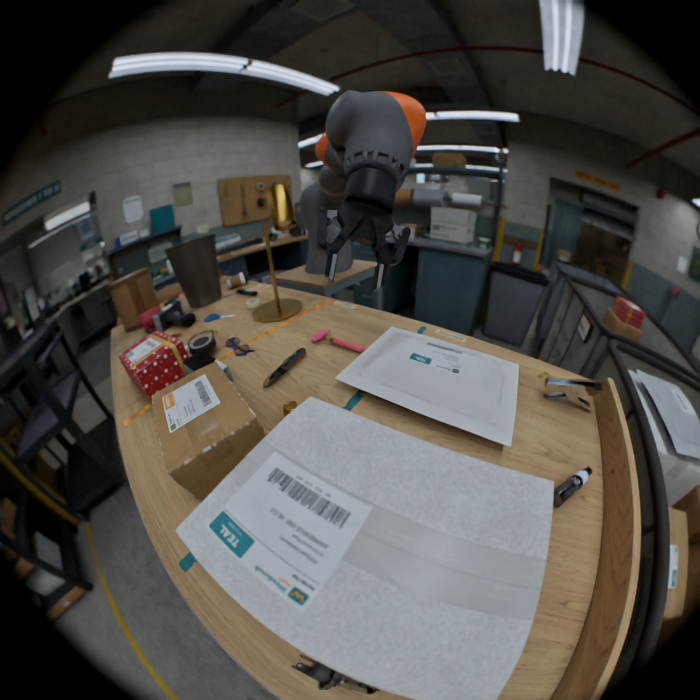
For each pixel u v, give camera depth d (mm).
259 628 129
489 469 174
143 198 1424
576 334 884
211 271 849
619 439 245
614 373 453
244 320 737
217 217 2299
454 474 173
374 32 862
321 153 504
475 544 123
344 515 148
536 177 2658
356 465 184
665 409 280
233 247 2348
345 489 166
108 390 1568
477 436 360
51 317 1466
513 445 337
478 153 5253
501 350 570
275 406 423
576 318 921
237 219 2523
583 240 7644
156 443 323
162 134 1176
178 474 213
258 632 125
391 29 672
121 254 1478
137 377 364
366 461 187
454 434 367
